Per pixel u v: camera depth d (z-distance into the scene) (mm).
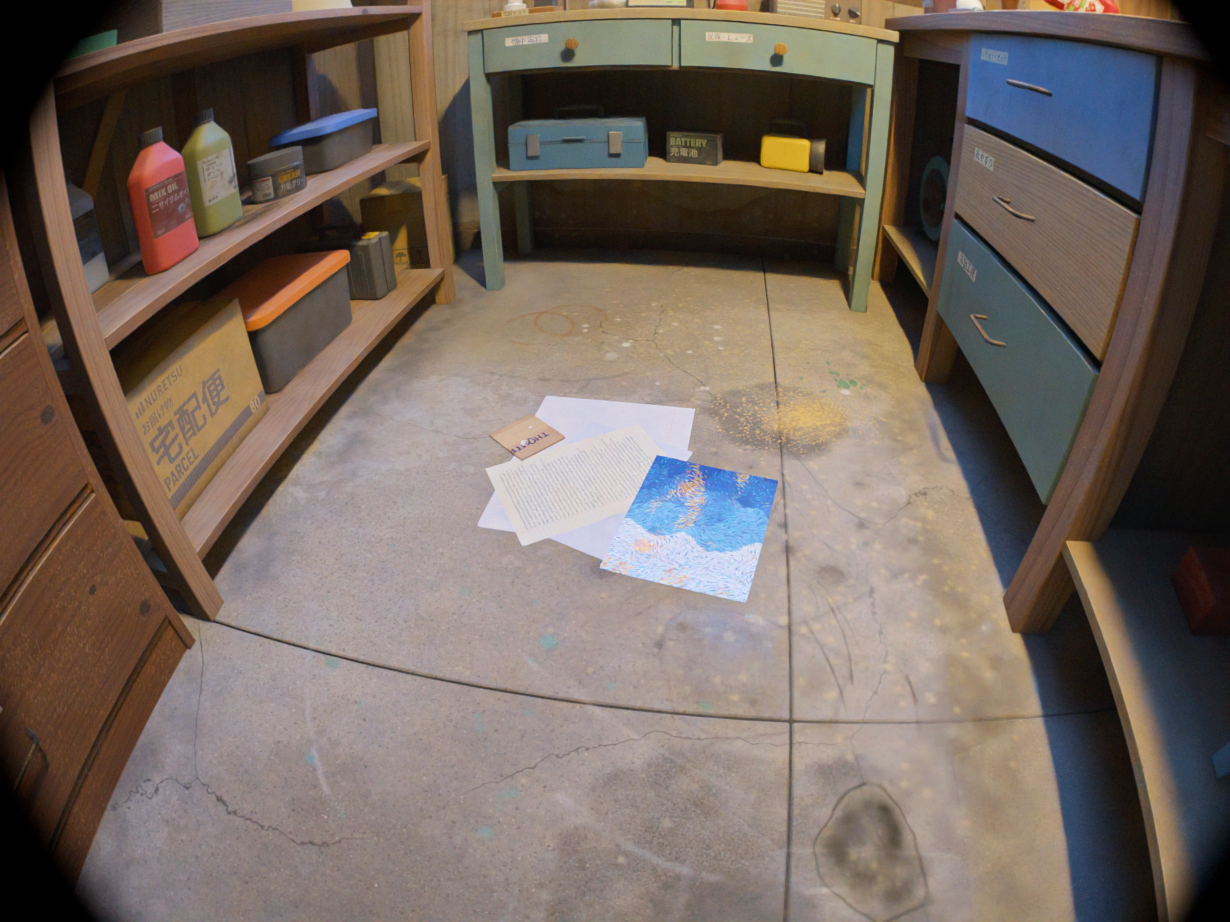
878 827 603
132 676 630
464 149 1842
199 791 590
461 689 762
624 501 1044
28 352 434
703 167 1571
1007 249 864
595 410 1255
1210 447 622
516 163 1556
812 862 578
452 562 938
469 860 581
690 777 672
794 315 1613
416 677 773
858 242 1542
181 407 818
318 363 1218
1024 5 1044
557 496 1054
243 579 889
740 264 1905
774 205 1849
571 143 1516
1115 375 577
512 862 583
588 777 672
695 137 1553
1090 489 636
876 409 1265
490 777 667
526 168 1564
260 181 981
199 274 727
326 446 1173
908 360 1439
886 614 851
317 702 727
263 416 1060
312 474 1103
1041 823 566
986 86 854
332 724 704
